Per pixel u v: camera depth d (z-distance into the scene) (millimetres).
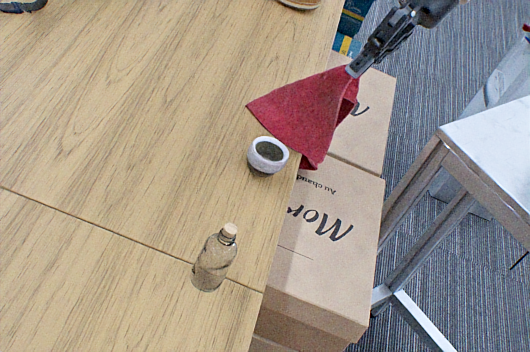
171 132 973
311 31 1296
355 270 1009
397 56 3000
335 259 1011
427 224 2299
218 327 778
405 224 2260
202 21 1191
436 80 2973
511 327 2104
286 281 949
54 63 986
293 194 1075
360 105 1310
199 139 983
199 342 757
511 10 3744
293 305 949
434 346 1780
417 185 1240
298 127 1030
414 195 1251
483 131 1211
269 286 936
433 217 2334
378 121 1293
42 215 801
